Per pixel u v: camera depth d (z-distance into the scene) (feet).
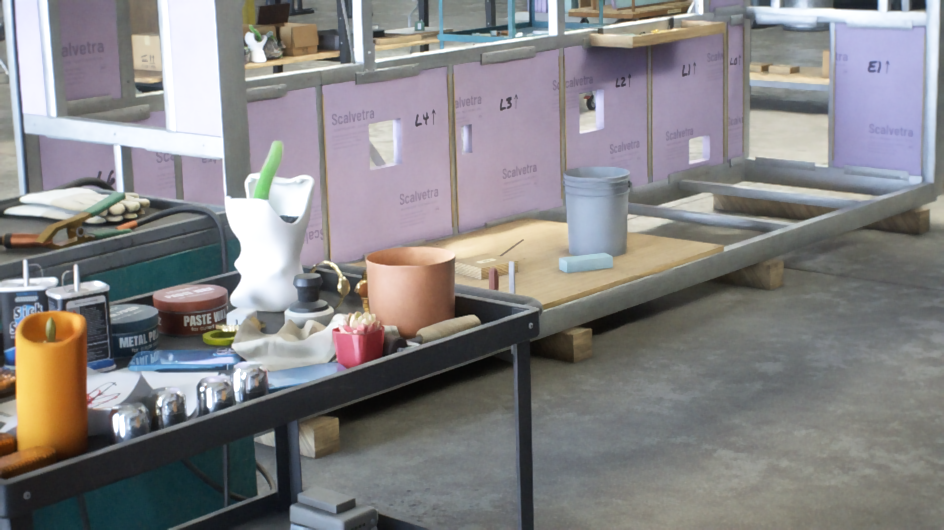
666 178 23.200
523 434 7.668
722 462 14.092
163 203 10.413
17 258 9.186
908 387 15.914
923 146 22.740
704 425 15.027
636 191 22.716
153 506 9.781
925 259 20.898
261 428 6.405
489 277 16.263
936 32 22.316
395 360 6.911
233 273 8.434
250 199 8.015
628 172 18.750
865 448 14.317
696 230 22.929
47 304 7.267
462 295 7.862
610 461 14.198
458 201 20.060
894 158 23.052
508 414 15.495
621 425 15.096
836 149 23.605
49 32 14.949
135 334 7.415
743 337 17.745
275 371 7.074
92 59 15.966
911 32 22.547
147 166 16.603
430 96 19.489
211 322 7.769
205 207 9.853
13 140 32.739
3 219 10.258
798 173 24.072
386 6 61.837
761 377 16.362
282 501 8.860
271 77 17.656
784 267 20.727
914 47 22.559
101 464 5.865
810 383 16.128
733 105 24.210
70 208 10.089
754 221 20.697
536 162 21.068
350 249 18.834
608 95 21.993
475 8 59.769
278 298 8.101
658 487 13.575
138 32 42.871
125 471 5.947
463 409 15.677
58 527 9.256
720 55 23.805
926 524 12.655
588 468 14.050
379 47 38.208
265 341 7.252
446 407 15.750
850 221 21.199
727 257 19.193
